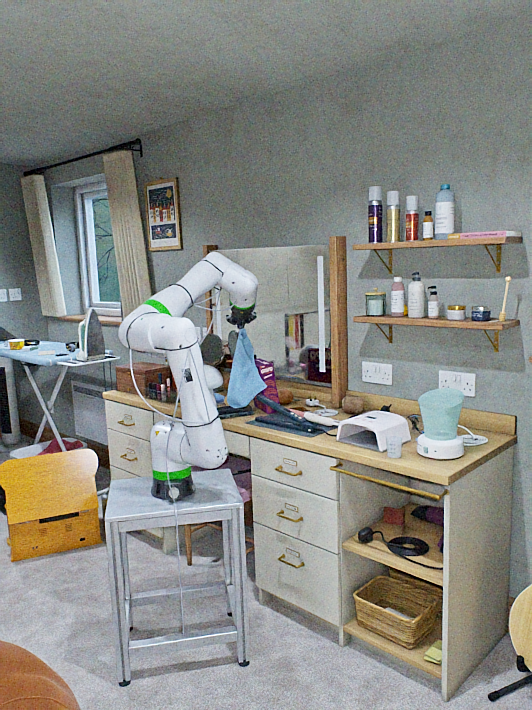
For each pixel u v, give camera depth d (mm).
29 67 2200
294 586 2255
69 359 3354
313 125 2524
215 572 2706
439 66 2107
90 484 3004
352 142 2402
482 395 2167
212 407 1883
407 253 2299
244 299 2160
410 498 2410
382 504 2259
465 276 2149
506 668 2016
